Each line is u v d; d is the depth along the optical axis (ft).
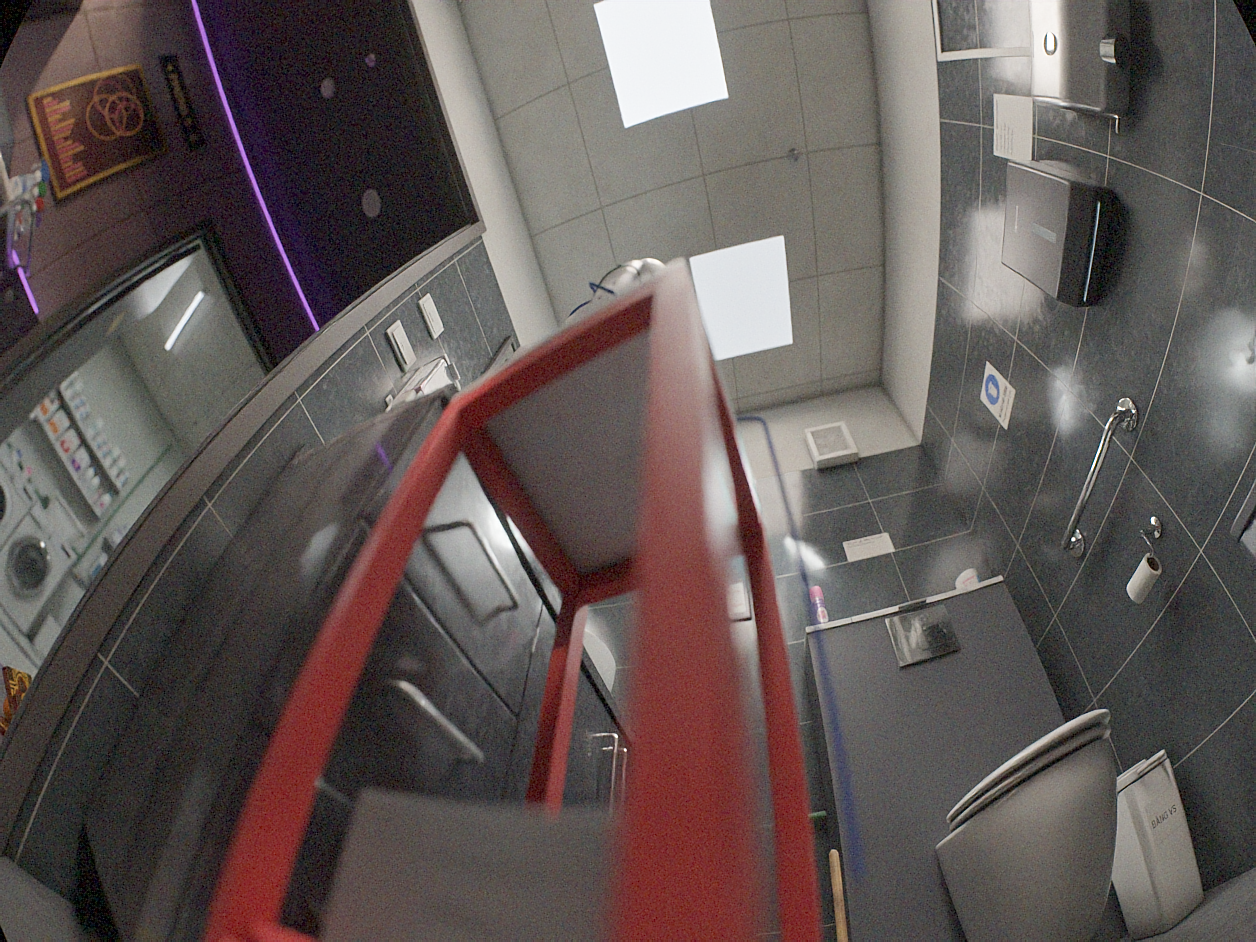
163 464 10.013
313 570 1.187
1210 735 1.009
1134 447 1.973
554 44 5.224
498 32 5.073
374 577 1.012
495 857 0.517
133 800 0.656
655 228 6.956
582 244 7.201
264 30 4.287
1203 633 1.217
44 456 5.031
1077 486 2.798
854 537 5.934
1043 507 3.406
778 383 8.464
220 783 0.663
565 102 5.783
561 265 7.444
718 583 0.437
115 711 0.932
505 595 2.208
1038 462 3.430
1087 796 1.272
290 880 0.728
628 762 0.353
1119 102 1.206
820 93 5.291
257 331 6.246
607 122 5.959
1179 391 1.408
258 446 2.064
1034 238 2.504
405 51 3.844
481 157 5.466
